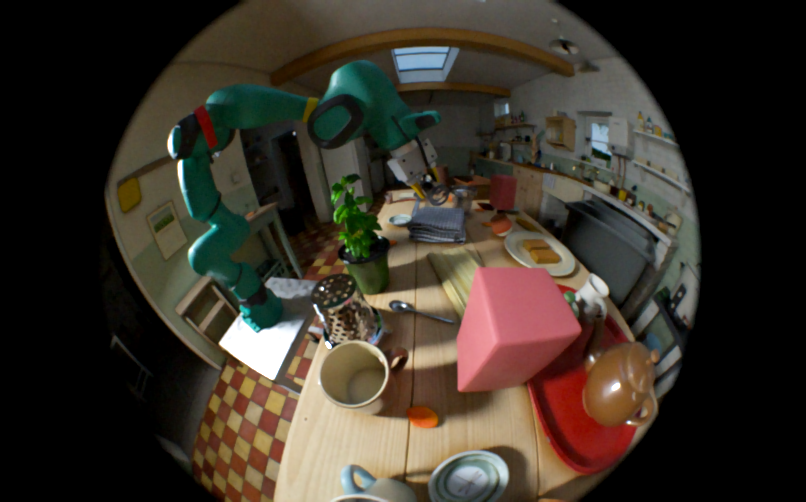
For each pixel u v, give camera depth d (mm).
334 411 183
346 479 67
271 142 2616
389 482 85
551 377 166
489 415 155
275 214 1340
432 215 550
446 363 237
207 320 718
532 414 134
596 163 1064
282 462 95
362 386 213
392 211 822
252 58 517
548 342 79
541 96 1394
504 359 95
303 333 515
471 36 700
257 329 477
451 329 288
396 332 298
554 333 78
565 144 1270
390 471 109
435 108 4156
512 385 134
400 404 192
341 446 138
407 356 201
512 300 108
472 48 1004
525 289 114
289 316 542
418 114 223
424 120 228
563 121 1104
